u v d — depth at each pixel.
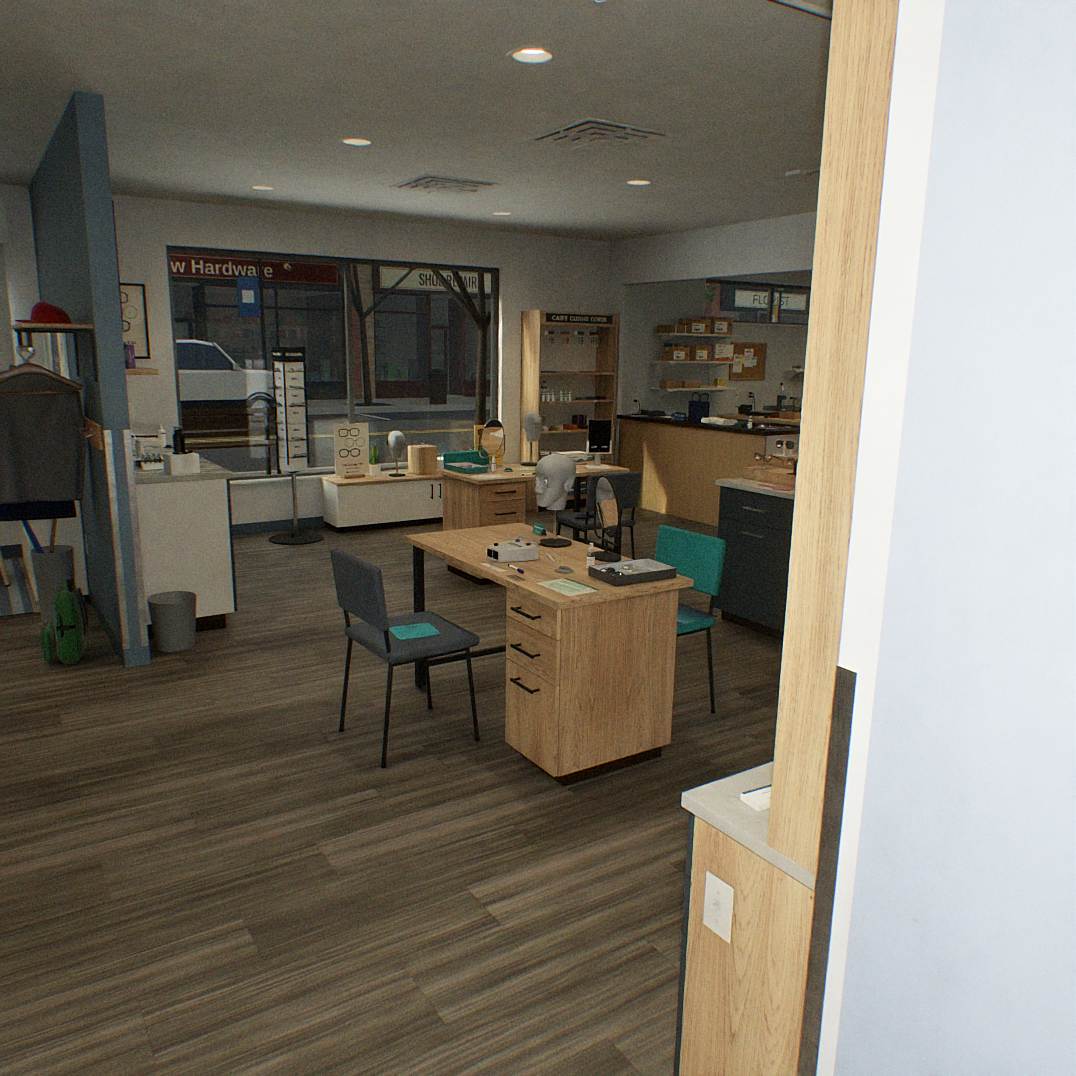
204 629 5.123
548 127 4.468
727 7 2.863
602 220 7.687
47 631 4.495
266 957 2.403
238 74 3.656
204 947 2.438
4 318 6.424
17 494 4.605
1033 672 0.985
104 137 4.028
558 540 4.052
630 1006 2.245
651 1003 2.256
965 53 0.976
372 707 4.079
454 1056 2.077
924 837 1.126
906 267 1.064
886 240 1.083
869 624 1.164
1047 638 0.968
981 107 0.968
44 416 4.640
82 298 4.433
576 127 4.416
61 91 3.934
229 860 2.852
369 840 2.982
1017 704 1.005
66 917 2.555
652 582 3.408
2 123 4.528
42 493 4.706
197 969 2.352
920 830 1.130
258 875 2.775
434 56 3.396
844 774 1.222
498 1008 2.231
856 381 1.281
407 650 3.461
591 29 3.082
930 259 1.037
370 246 7.848
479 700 4.179
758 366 10.719
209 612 5.110
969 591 1.040
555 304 9.006
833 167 1.275
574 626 3.225
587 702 3.329
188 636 4.800
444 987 2.302
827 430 1.333
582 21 3.008
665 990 2.303
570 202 6.763
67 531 5.543
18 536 6.778
